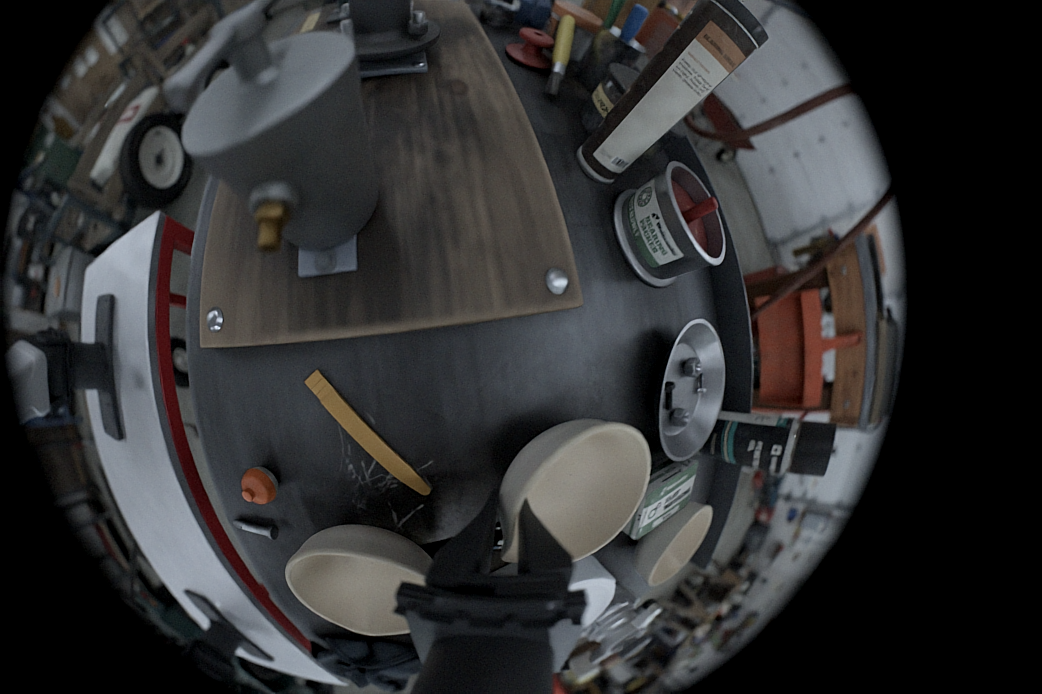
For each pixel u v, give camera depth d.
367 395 0.171
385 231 0.174
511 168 0.198
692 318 0.225
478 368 0.184
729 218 1.628
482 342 0.188
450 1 0.275
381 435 0.166
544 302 0.180
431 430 0.172
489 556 0.099
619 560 0.159
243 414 0.151
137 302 0.140
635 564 0.132
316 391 0.163
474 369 0.184
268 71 0.055
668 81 0.098
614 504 0.134
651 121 0.136
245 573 0.119
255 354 0.163
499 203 0.190
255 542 0.122
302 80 0.059
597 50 0.211
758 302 0.475
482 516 0.110
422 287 0.170
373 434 0.162
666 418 0.185
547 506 0.155
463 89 0.213
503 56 0.265
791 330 0.326
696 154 0.221
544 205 0.196
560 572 0.059
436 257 0.175
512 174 0.197
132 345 0.130
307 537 0.136
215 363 0.154
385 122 0.192
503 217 0.188
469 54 0.231
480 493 0.166
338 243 0.155
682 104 0.105
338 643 0.082
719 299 0.231
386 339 0.180
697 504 0.135
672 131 0.168
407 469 0.160
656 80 0.106
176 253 0.905
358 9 0.131
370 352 0.176
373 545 0.105
